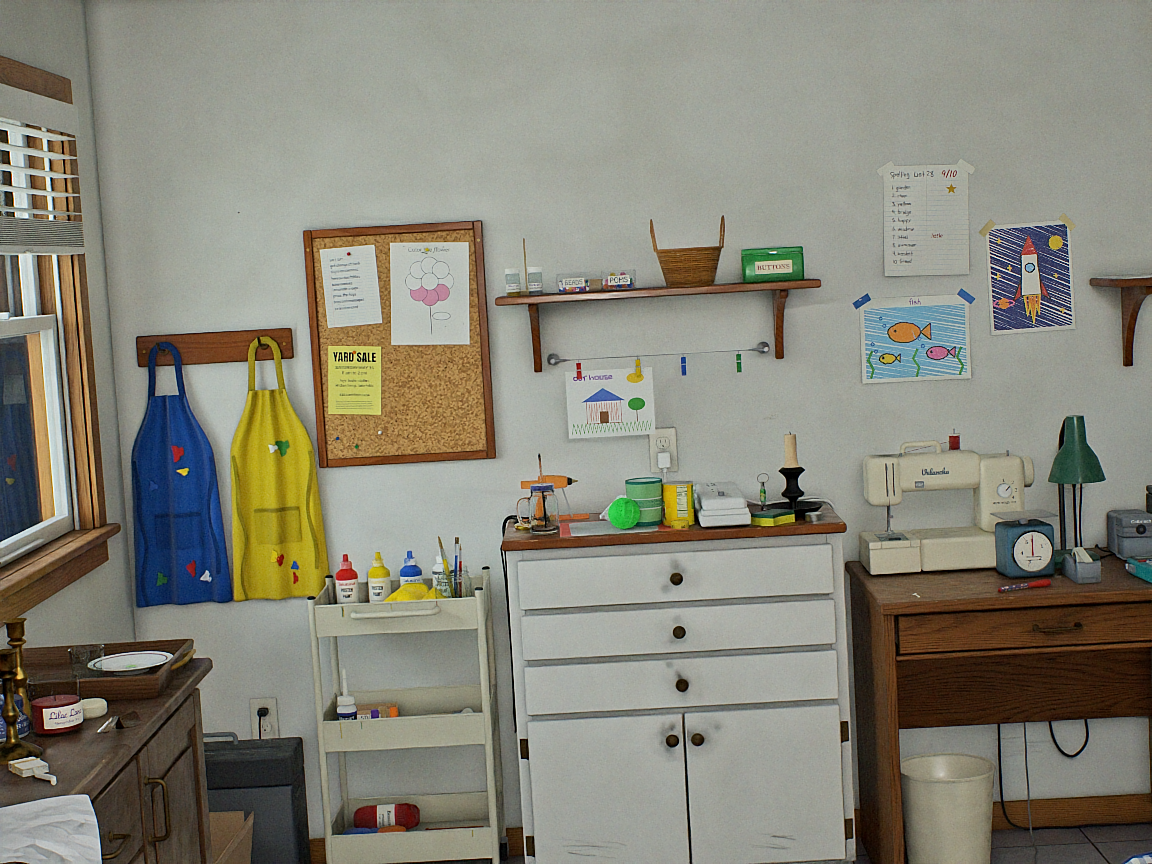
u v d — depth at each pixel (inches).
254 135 187.26
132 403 189.88
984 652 167.89
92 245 183.89
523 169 187.47
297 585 191.04
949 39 186.08
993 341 188.91
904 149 187.12
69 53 179.46
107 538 176.99
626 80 186.59
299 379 189.57
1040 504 190.47
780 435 189.91
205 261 188.48
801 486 190.39
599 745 176.16
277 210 187.96
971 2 185.72
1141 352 188.95
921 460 180.82
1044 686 189.37
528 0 185.89
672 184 187.55
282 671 192.44
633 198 187.70
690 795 176.59
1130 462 190.02
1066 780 193.18
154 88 186.86
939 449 182.11
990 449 189.95
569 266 188.37
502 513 190.79
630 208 187.80
